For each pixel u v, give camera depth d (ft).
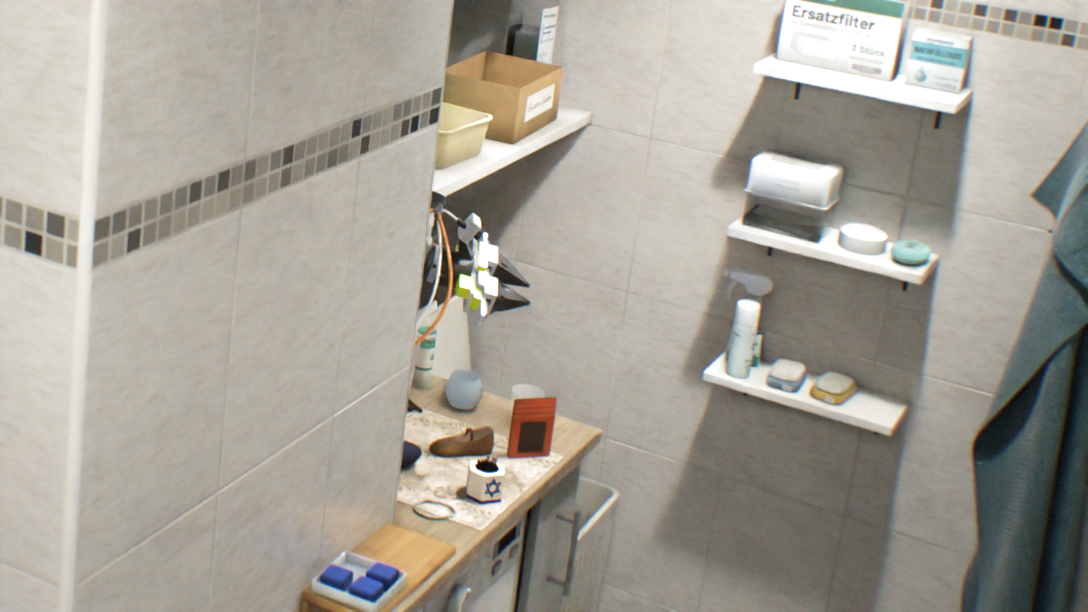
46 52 5.112
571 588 11.426
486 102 10.595
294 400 6.583
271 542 6.679
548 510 9.969
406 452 9.514
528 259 11.975
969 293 10.417
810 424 11.114
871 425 10.395
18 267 5.342
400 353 7.343
